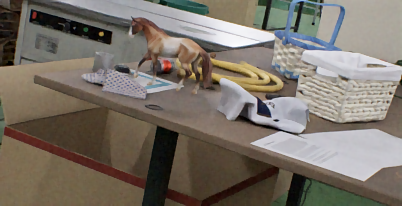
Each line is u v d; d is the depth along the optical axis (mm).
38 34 3079
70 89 1765
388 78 1994
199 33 2903
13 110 2156
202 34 2894
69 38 3028
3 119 4019
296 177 2798
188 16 3298
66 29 3008
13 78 2172
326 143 1724
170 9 3401
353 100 1933
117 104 1712
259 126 1753
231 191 2022
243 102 1729
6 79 2148
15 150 2118
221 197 1976
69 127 2382
